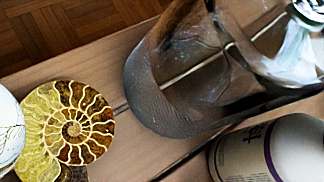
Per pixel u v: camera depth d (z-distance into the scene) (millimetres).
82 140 268
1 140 191
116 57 318
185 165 314
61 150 259
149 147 305
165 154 309
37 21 897
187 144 321
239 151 278
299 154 228
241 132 293
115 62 316
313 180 230
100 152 272
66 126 267
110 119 283
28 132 253
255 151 258
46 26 903
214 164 311
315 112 407
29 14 893
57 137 261
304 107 402
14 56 844
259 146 255
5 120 198
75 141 266
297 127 237
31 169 246
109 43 320
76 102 276
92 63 306
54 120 264
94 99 283
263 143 252
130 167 292
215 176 313
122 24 1004
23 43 863
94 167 279
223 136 322
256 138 263
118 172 286
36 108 261
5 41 845
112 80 310
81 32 941
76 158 262
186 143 321
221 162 300
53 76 288
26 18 887
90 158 267
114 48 320
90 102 281
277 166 238
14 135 202
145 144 304
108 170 283
